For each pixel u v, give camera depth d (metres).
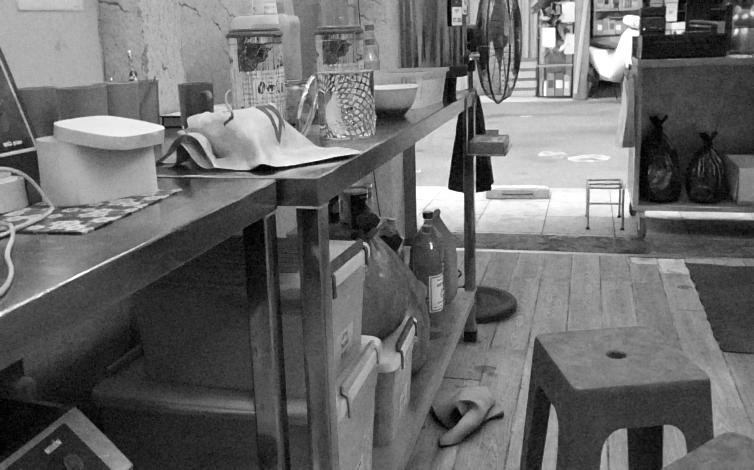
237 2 2.547
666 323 2.876
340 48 1.651
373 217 1.758
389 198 3.944
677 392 1.295
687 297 3.139
